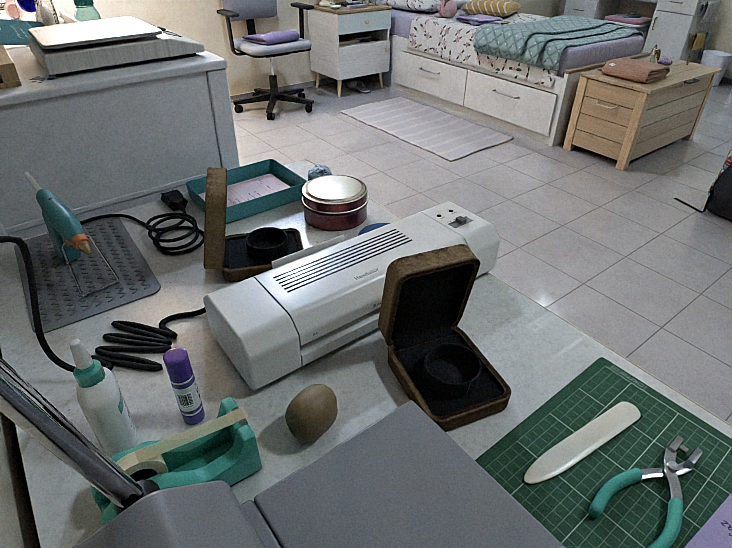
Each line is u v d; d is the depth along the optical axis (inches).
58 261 26.08
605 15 191.81
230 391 19.13
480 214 91.02
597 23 128.08
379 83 163.46
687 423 17.81
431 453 14.67
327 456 14.56
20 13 93.23
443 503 13.38
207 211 22.22
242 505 13.29
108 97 28.10
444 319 20.81
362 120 131.70
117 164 30.20
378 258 21.84
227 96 32.26
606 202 95.55
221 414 16.23
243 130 126.17
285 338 18.41
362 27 141.44
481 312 23.12
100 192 30.37
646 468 16.07
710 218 90.91
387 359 20.61
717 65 165.17
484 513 13.15
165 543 9.98
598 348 21.19
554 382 19.62
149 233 27.48
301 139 121.12
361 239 23.11
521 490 15.71
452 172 106.10
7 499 15.32
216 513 11.16
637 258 79.63
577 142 114.53
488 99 128.46
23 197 27.81
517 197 96.78
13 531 14.52
